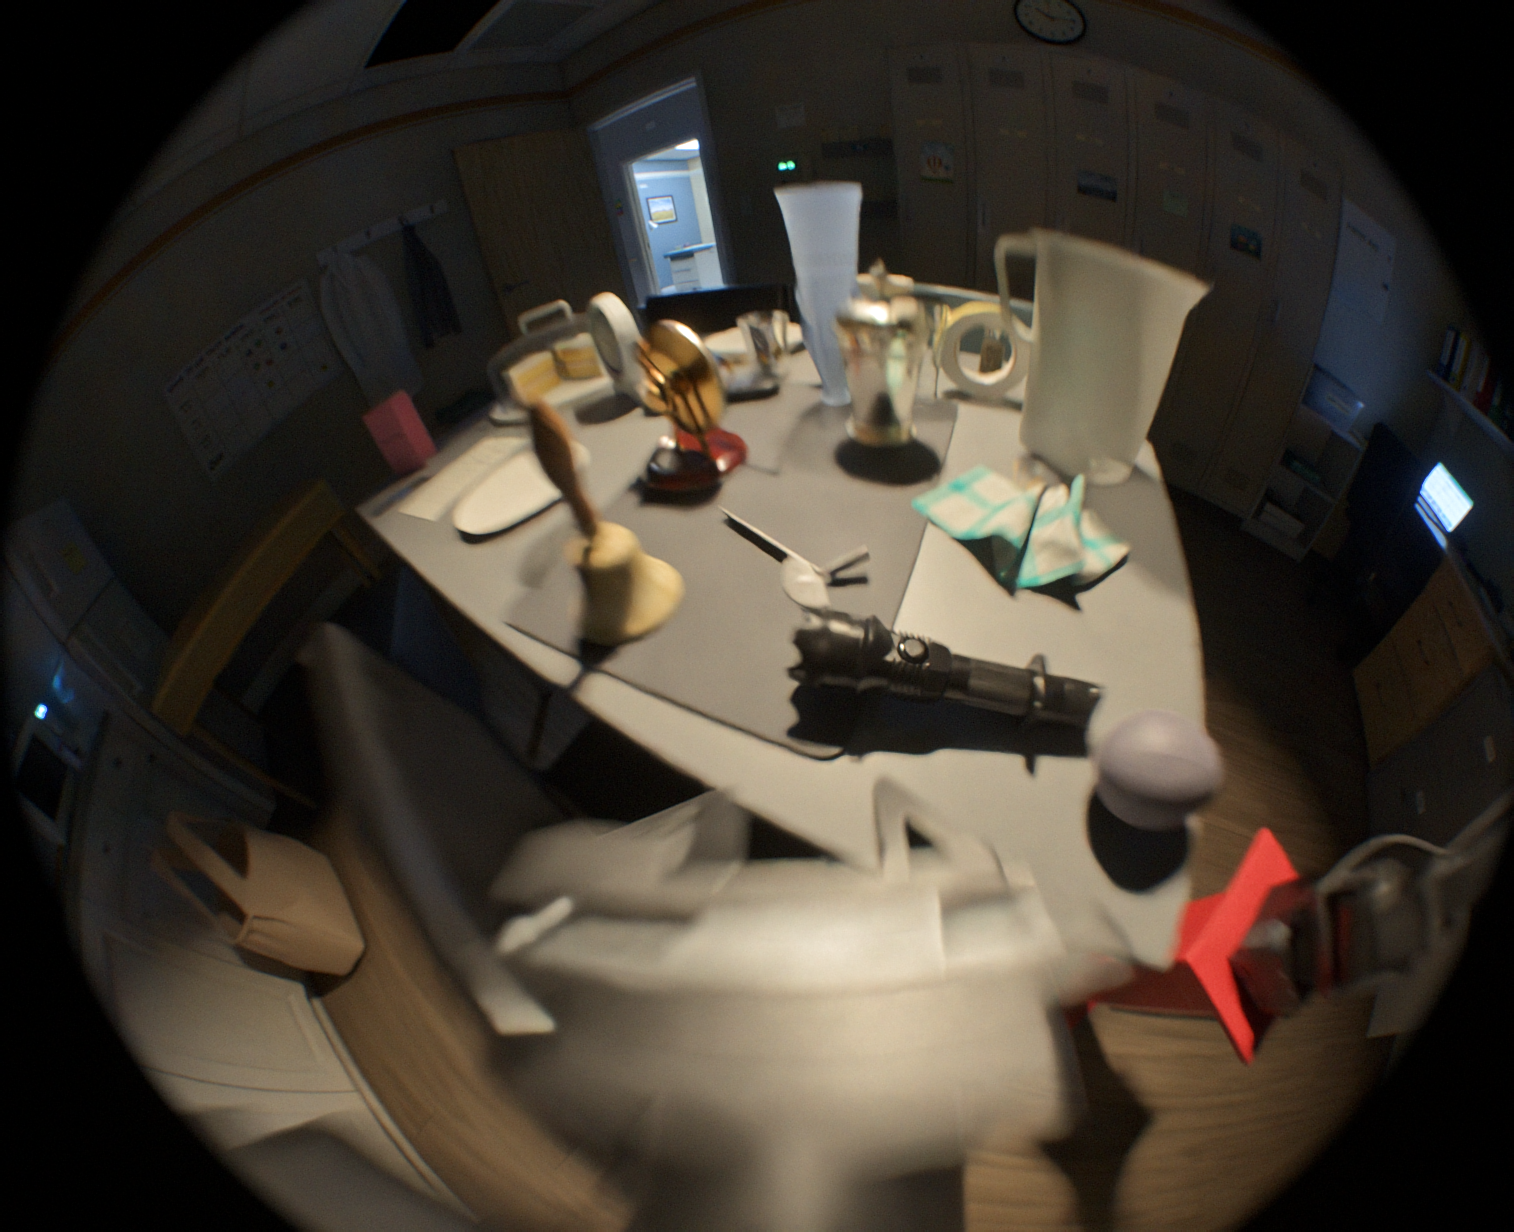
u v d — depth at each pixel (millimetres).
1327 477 793
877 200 1396
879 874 61
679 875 66
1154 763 135
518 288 1831
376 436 558
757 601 290
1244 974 127
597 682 267
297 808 931
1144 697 205
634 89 1177
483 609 330
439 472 577
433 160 974
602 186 1869
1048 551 266
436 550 412
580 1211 251
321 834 873
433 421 1887
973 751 209
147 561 534
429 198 1124
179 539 706
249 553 678
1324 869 380
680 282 6053
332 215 734
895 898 56
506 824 214
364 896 756
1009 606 265
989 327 460
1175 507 1374
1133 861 150
